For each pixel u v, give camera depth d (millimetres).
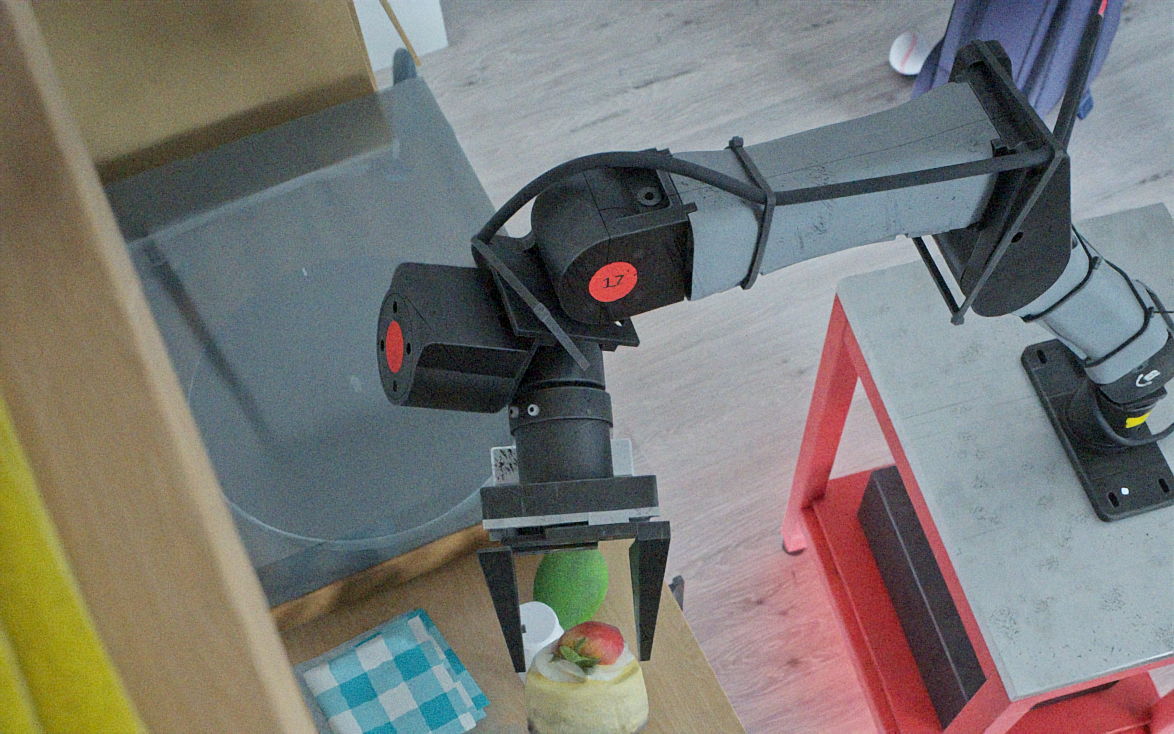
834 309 1005
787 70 1733
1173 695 1153
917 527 1176
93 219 195
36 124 202
